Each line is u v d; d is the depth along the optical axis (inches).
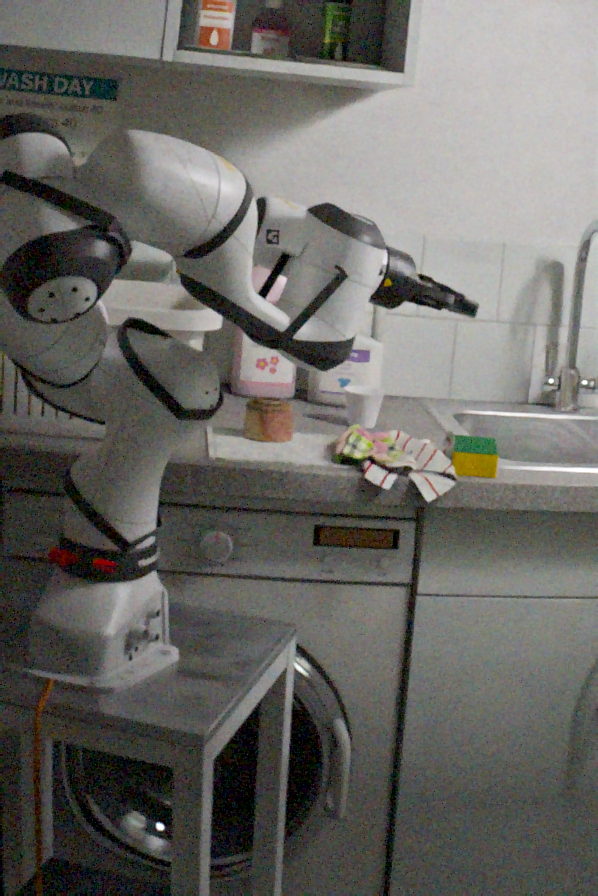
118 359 58.15
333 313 59.20
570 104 100.22
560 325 100.07
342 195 96.81
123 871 72.11
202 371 58.24
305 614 74.24
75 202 48.16
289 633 65.35
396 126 97.52
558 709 77.18
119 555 58.16
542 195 99.92
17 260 46.70
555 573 76.91
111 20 80.83
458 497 73.97
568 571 77.08
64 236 47.20
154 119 93.86
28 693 53.05
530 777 76.93
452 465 74.91
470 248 98.50
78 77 92.48
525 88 99.47
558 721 77.20
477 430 94.26
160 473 59.79
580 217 100.57
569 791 77.48
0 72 91.28
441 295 66.49
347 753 71.32
